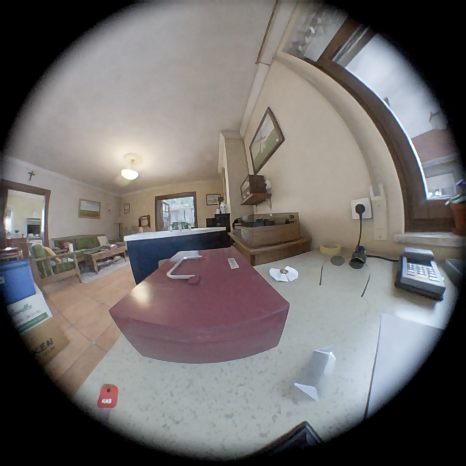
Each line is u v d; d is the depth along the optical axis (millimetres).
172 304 69
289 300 140
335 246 298
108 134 593
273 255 465
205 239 889
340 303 80
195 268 158
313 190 471
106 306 397
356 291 79
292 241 495
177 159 2061
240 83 541
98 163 962
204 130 1352
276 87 383
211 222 3407
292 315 104
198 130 1327
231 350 51
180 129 1208
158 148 1499
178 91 536
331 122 209
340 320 53
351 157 198
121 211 3041
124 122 602
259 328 56
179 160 2122
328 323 61
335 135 226
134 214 3169
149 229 3276
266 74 357
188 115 967
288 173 669
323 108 200
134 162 1588
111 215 2515
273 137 720
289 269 251
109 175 1551
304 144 438
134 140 1033
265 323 57
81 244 996
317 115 256
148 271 543
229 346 51
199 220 3586
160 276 120
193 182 3526
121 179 2008
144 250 547
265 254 458
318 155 371
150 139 1189
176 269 151
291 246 469
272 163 859
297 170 568
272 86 412
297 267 261
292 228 499
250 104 842
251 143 1212
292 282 195
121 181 2106
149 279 106
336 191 322
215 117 1098
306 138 404
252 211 1548
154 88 374
